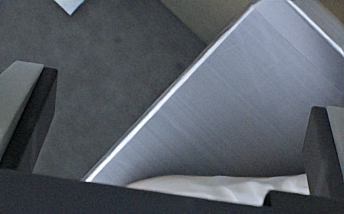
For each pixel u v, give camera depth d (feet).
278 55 1.623
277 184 1.360
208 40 4.180
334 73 1.521
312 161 0.353
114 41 4.424
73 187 0.173
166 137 1.617
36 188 0.171
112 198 0.171
